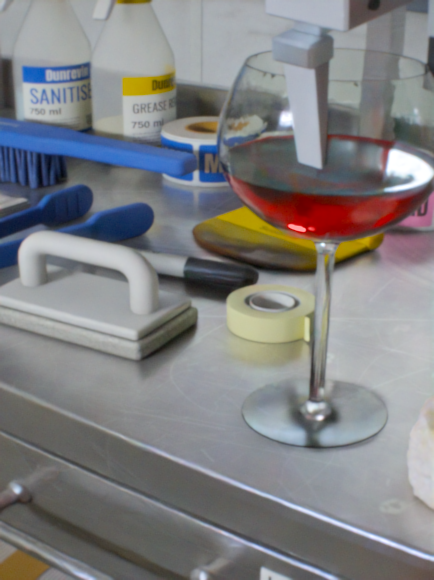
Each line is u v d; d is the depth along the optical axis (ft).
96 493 1.861
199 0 7.321
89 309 2.055
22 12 8.437
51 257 2.479
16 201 2.752
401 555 1.468
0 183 3.018
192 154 2.709
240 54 7.330
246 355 2.017
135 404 1.837
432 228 2.674
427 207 2.631
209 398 1.860
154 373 1.945
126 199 2.883
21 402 1.876
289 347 2.051
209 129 3.110
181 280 2.356
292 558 1.626
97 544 1.938
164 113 3.107
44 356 2.003
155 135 3.121
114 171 3.128
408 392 1.884
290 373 1.951
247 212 2.715
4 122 3.024
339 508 1.548
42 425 1.868
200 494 1.681
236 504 1.637
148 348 1.996
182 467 1.677
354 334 2.107
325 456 1.684
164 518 1.770
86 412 1.808
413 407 1.833
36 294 2.120
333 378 1.933
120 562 1.919
